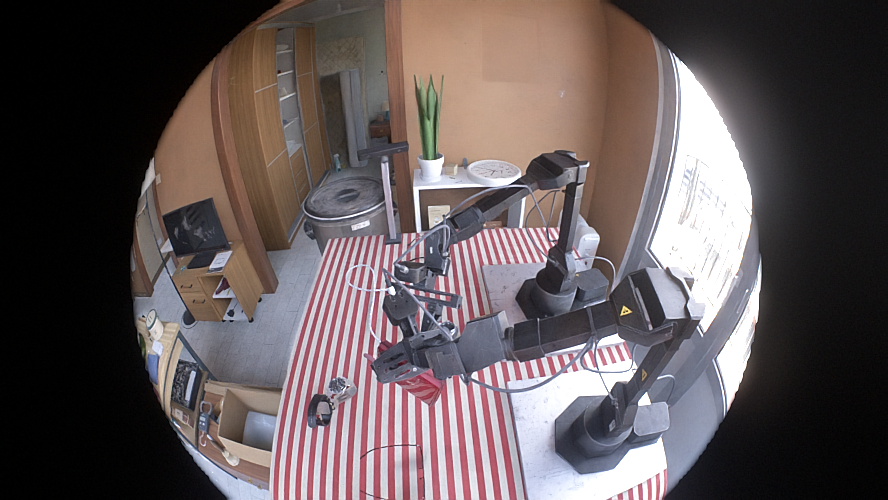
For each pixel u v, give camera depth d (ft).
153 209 7.121
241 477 2.853
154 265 7.504
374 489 1.732
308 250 8.566
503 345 1.271
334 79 11.517
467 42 4.126
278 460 1.804
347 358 2.617
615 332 1.107
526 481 1.712
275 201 7.613
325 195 5.789
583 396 2.165
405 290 1.650
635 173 4.415
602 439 1.646
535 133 5.258
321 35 10.406
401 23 3.784
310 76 9.583
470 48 4.202
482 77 4.560
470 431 2.105
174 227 4.883
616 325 1.075
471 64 4.399
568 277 2.597
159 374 2.344
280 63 7.813
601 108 4.886
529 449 1.905
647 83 3.324
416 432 2.105
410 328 1.655
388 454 1.959
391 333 2.837
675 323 0.919
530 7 3.601
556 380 2.336
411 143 5.274
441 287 3.291
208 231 5.132
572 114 5.001
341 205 5.412
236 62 4.746
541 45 4.134
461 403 2.292
